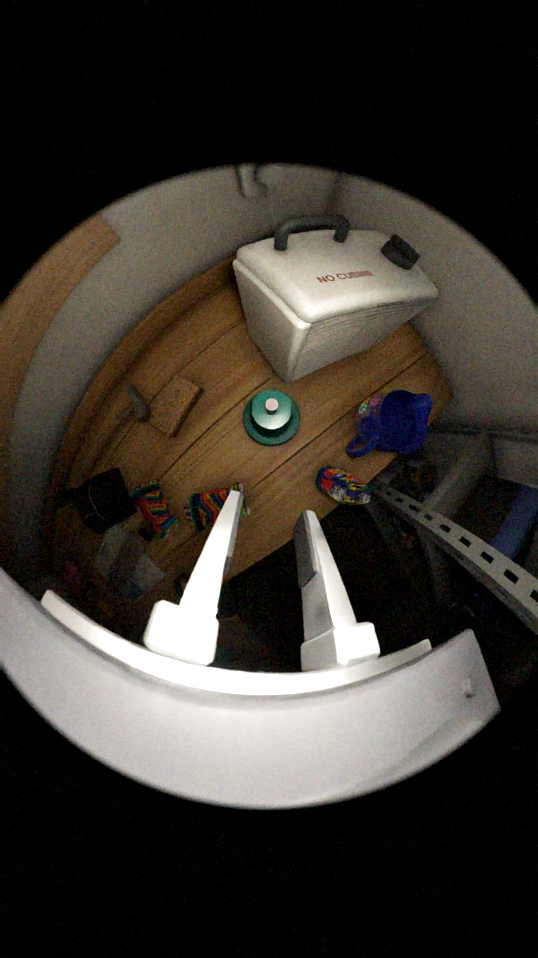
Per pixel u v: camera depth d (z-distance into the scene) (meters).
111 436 0.330
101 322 0.152
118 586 0.442
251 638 0.498
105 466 0.361
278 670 1.141
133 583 0.444
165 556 0.416
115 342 0.223
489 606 0.144
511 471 0.198
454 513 0.275
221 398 0.327
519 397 0.102
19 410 0.105
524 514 0.107
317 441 0.345
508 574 0.114
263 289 0.105
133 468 0.361
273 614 1.626
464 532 0.175
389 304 0.099
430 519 0.277
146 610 0.488
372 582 1.528
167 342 0.291
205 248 0.135
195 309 0.270
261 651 0.525
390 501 0.380
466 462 0.250
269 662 0.554
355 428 0.308
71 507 0.394
